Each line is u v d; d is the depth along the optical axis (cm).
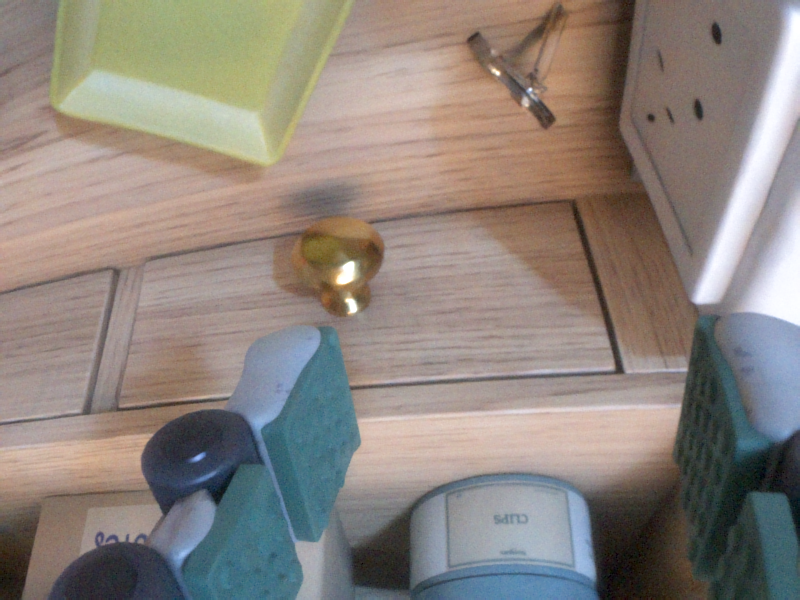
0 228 28.9
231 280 26.5
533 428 19.6
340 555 28.5
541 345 19.5
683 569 19.9
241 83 19.8
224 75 19.6
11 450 28.2
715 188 11.5
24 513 35.0
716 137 10.9
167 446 8.2
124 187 25.7
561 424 19.1
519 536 21.3
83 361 28.3
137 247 28.9
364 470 24.5
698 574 6.0
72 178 25.6
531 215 21.4
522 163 20.3
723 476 5.2
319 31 16.7
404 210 23.9
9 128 23.6
